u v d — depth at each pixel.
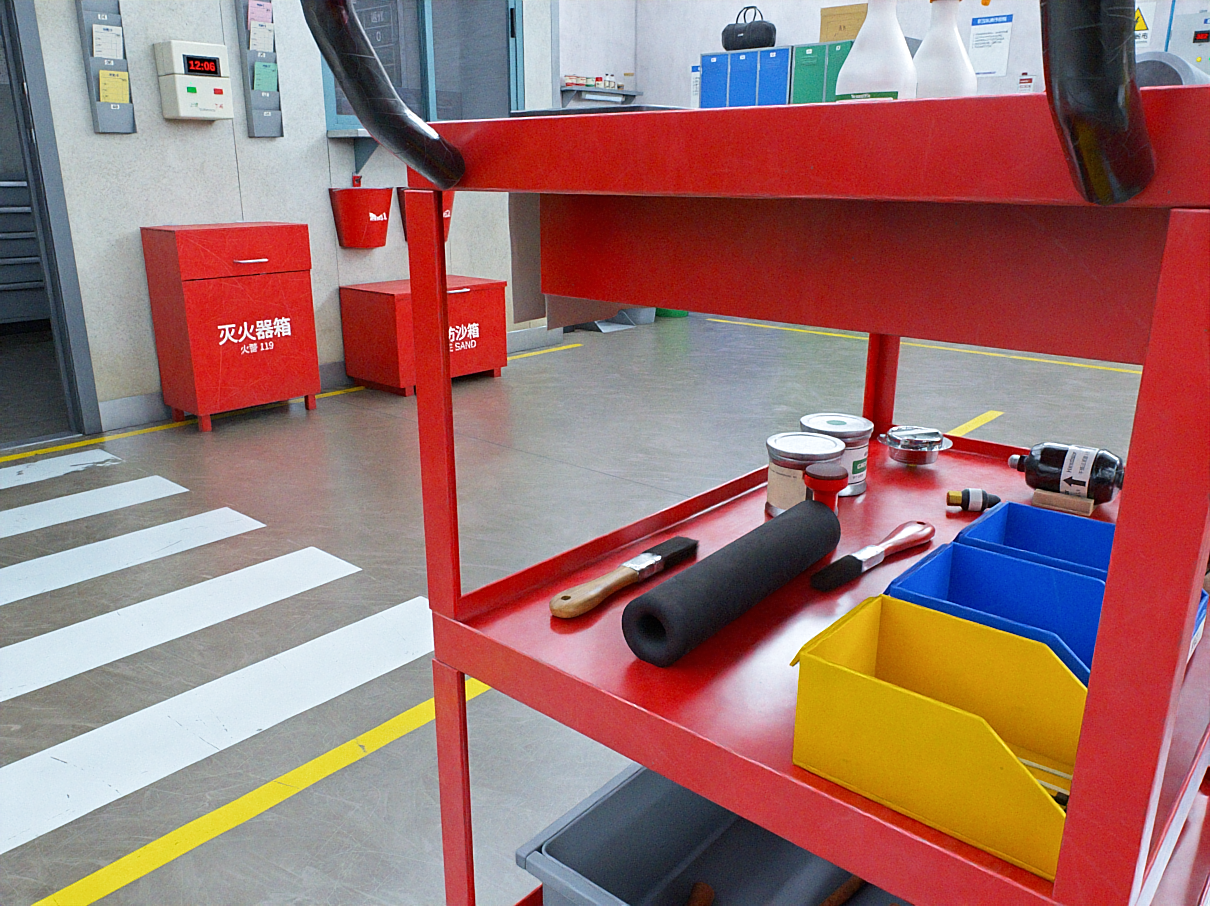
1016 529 0.784
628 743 0.597
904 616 0.603
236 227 3.047
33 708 1.523
